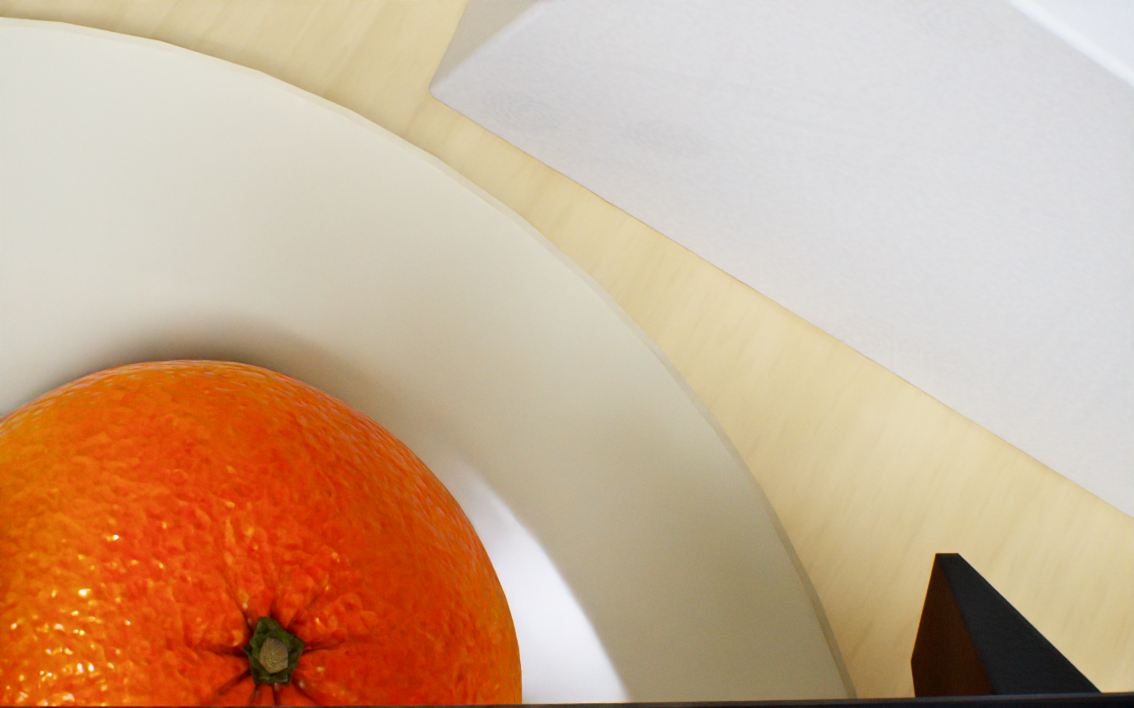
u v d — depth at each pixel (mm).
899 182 278
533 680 280
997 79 254
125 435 227
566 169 303
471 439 279
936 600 166
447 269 279
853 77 263
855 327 312
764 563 287
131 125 266
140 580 220
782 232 298
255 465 229
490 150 302
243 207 271
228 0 292
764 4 257
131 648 218
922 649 169
